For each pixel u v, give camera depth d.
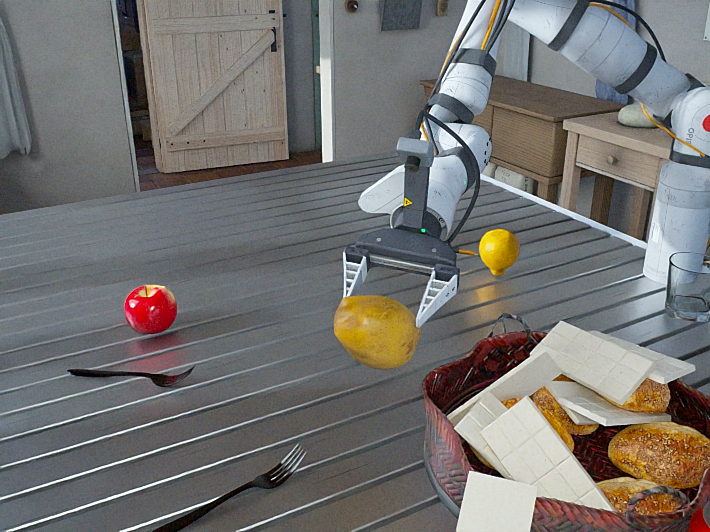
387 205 0.847
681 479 0.704
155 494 0.728
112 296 1.155
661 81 1.095
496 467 0.689
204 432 0.823
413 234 0.817
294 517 0.711
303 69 4.974
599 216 3.036
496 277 1.208
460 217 1.478
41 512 0.702
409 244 0.805
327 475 0.755
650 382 0.759
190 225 1.445
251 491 0.741
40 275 1.226
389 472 0.758
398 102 3.709
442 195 0.844
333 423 0.839
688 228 1.126
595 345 0.804
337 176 1.749
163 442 0.806
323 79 3.537
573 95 3.045
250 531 0.688
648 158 2.332
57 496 0.723
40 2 2.715
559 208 1.535
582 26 1.026
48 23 2.759
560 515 0.614
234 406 0.870
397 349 0.733
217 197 1.607
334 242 1.356
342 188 1.661
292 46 4.868
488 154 0.940
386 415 0.852
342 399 0.883
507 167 2.971
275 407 0.868
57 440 0.808
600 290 1.172
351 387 0.907
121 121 3.048
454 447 0.695
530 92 3.105
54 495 0.724
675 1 2.667
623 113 2.507
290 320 1.083
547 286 1.184
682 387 0.783
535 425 0.671
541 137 2.749
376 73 3.579
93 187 3.095
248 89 4.682
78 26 2.818
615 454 0.743
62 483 0.749
